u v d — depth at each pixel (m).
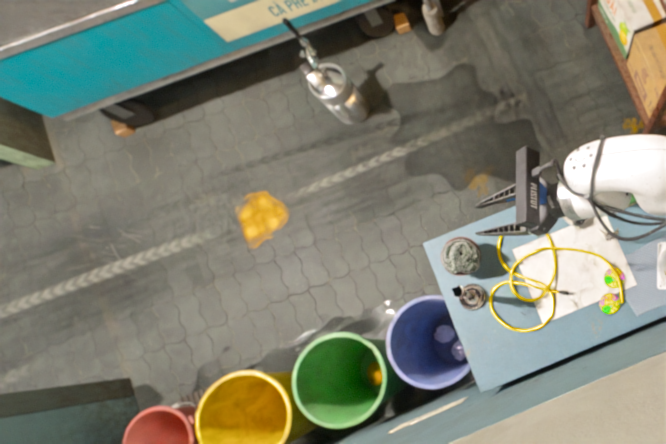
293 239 1.808
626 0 1.593
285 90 1.882
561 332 0.917
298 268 1.794
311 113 1.871
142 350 1.752
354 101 1.740
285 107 1.873
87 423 1.527
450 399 1.304
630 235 0.942
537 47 1.913
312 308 1.776
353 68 1.896
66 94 1.533
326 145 1.855
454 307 0.922
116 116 1.754
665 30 1.580
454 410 0.937
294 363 1.751
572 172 0.484
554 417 0.457
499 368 0.908
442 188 1.837
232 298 1.778
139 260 1.794
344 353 1.591
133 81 1.588
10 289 1.776
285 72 1.891
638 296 0.926
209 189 1.830
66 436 1.452
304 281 1.788
